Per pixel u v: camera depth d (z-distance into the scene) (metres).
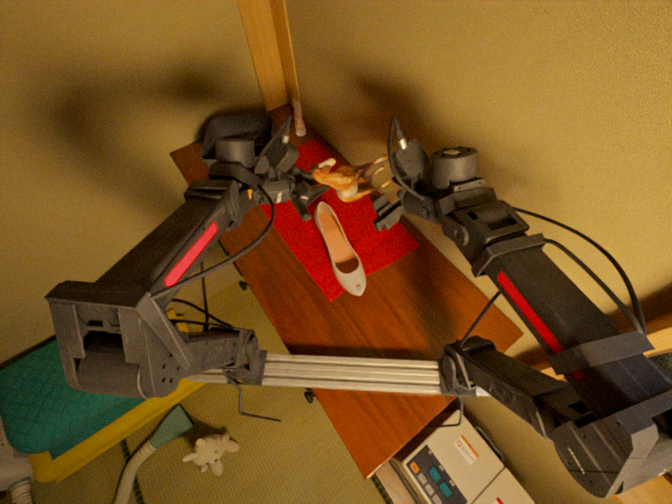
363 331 0.720
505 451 1.198
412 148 0.468
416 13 0.524
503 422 1.077
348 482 1.331
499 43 0.438
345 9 0.663
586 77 0.375
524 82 0.437
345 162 1.009
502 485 0.984
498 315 0.737
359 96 0.786
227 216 0.457
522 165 0.506
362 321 0.732
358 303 0.756
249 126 1.036
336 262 0.797
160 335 0.285
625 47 0.333
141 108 0.908
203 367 0.410
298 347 0.702
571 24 0.361
